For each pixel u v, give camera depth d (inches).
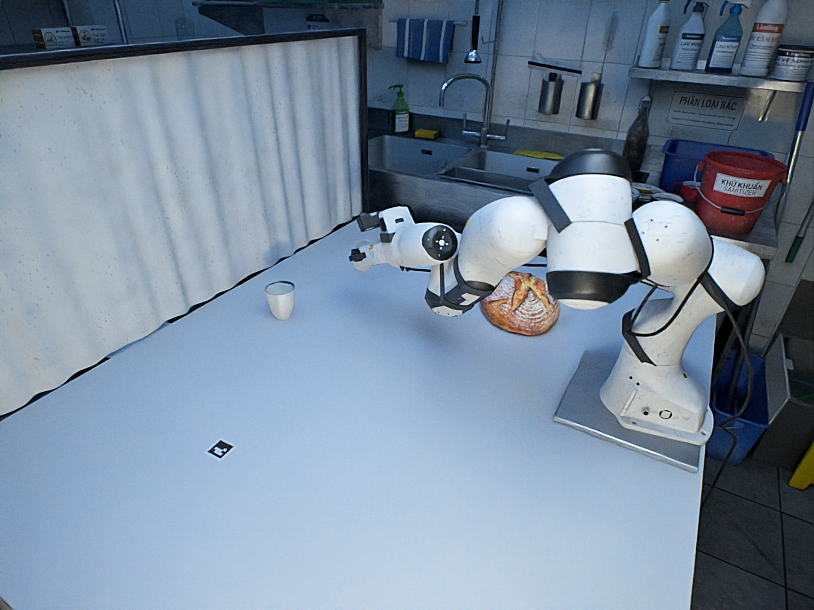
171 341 49.93
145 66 42.90
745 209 57.67
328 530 32.56
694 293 33.90
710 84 73.11
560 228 26.15
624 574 30.26
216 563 30.51
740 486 70.53
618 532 32.68
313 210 68.93
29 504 33.71
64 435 39.09
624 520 33.45
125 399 42.70
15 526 32.27
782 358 72.28
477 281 33.61
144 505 33.88
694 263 27.52
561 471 36.91
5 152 35.82
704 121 75.44
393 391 44.14
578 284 25.76
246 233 59.42
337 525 32.89
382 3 90.66
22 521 32.59
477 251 30.62
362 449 38.46
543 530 32.77
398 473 36.57
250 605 28.42
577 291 25.87
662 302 37.59
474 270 32.96
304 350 49.01
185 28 118.52
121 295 47.00
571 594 29.21
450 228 38.71
